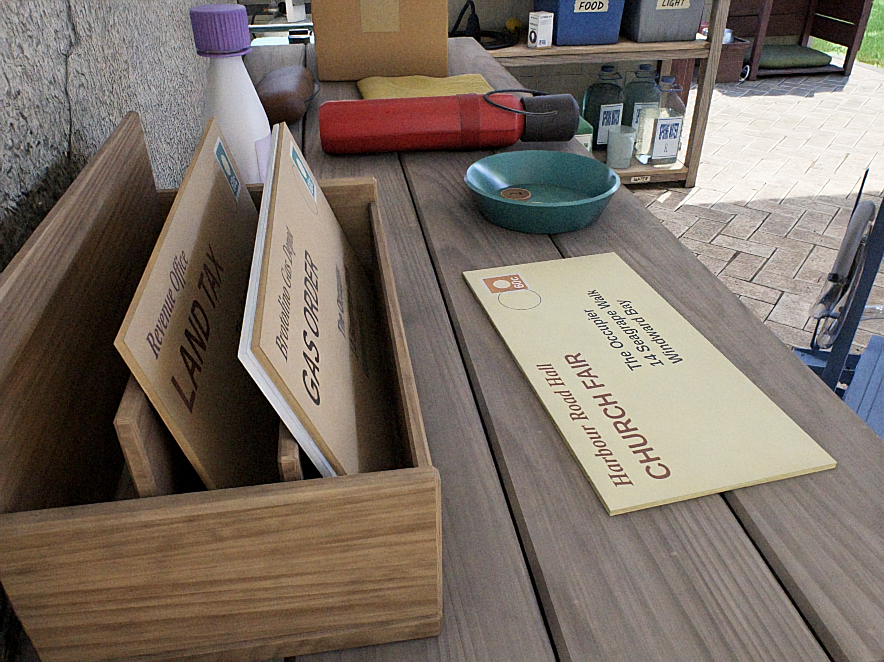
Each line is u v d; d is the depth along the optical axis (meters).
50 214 0.262
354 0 0.882
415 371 0.386
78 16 0.389
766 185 2.947
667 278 0.471
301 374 0.225
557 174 0.600
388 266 0.355
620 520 0.295
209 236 0.303
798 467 0.316
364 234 0.437
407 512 0.215
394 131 0.661
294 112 0.743
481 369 0.387
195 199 0.299
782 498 0.305
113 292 0.313
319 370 0.247
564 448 0.333
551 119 0.673
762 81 4.426
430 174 0.641
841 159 3.202
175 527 0.204
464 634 0.251
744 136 3.496
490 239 0.525
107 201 0.316
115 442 0.299
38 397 0.230
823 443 0.334
